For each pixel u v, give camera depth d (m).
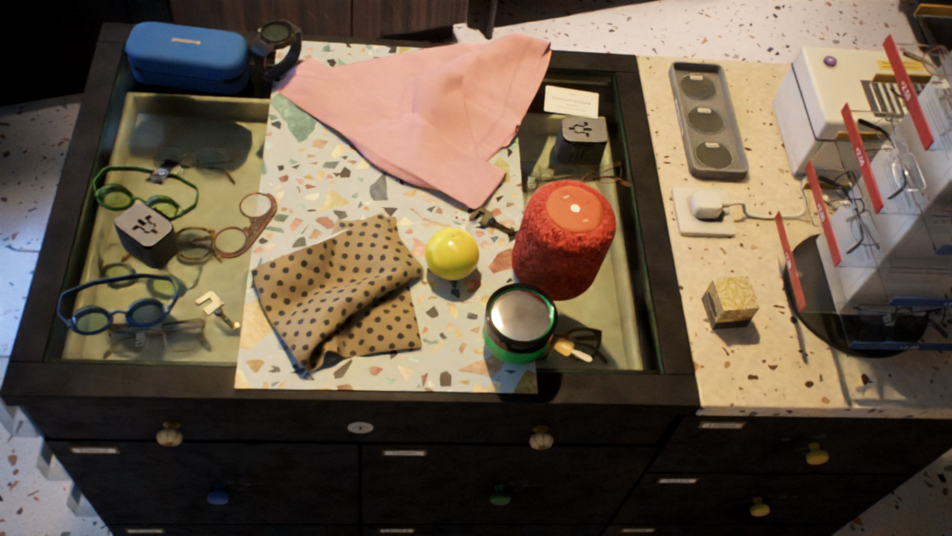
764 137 1.444
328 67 1.400
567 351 1.184
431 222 1.273
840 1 3.086
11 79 2.310
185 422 1.154
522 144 1.538
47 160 2.347
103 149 1.311
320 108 1.351
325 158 1.316
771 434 1.258
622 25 2.892
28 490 1.879
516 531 1.577
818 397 1.191
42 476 1.899
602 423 1.205
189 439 1.199
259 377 1.114
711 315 1.226
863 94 1.335
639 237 1.319
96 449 1.210
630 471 1.357
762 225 1.342
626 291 1.346
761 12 3.006
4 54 2.244
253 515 1.458
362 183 1.298
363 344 1.147
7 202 2.263
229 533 1.529
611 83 1.511
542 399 1.143
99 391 1.083
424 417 1.169
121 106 1.469
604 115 1.582
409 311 1.182
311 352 1.109
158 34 1.336
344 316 1.135
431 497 1.419
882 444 1.304
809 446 1.293
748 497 1.474
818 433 1.262
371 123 1.353
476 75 1.426
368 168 1.314
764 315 1.253
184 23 2.329
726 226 1.321
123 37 1.406
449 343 1.170
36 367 1.091
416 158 1.306
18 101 2.434
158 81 1.348
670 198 1.351
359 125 1.346
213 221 1.380
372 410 1.138
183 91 1.497
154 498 1.377
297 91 1.370
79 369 1.096
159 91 1.495
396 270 1.187
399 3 2.525
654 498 1.461
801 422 1.227
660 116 1.443
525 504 1.462
